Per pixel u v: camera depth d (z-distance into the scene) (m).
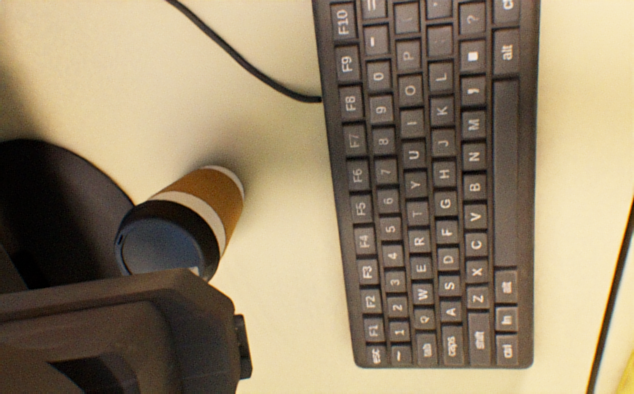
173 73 0.443
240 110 0.444
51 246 0.500
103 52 0.447
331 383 0.528
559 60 0.391
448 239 0.430
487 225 0.423
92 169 0.482
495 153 0.401
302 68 0.424
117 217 0.487
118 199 0.486
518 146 0.404
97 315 0.194
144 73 0.447
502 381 0.495
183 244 0.373
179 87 0.446
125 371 0.166
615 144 0.405
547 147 0.414
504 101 0.387
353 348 0.486
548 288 0.455
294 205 0.467
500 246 0.427
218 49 0.430
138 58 0.443
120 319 0.187
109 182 0.484
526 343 0.461
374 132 0.407
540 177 0.423
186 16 0.420
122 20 0.435
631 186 0.414
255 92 0.437
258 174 0.462
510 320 0.449
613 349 0.465
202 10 0.421
